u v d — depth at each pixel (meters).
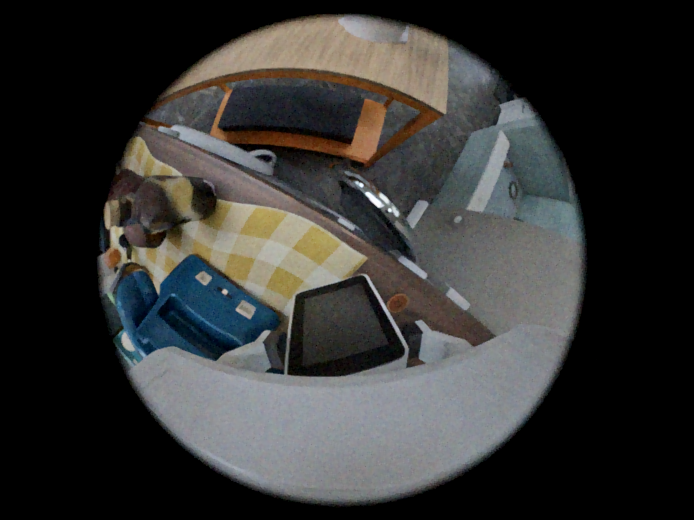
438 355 0.066
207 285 0.115
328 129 0.685
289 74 0.193
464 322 0.198
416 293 0.167
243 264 0.139
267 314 0.141
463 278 0.515
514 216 0.875
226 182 0.112
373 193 0.380
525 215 0.771
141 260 0.120
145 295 0.069
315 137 0.776
